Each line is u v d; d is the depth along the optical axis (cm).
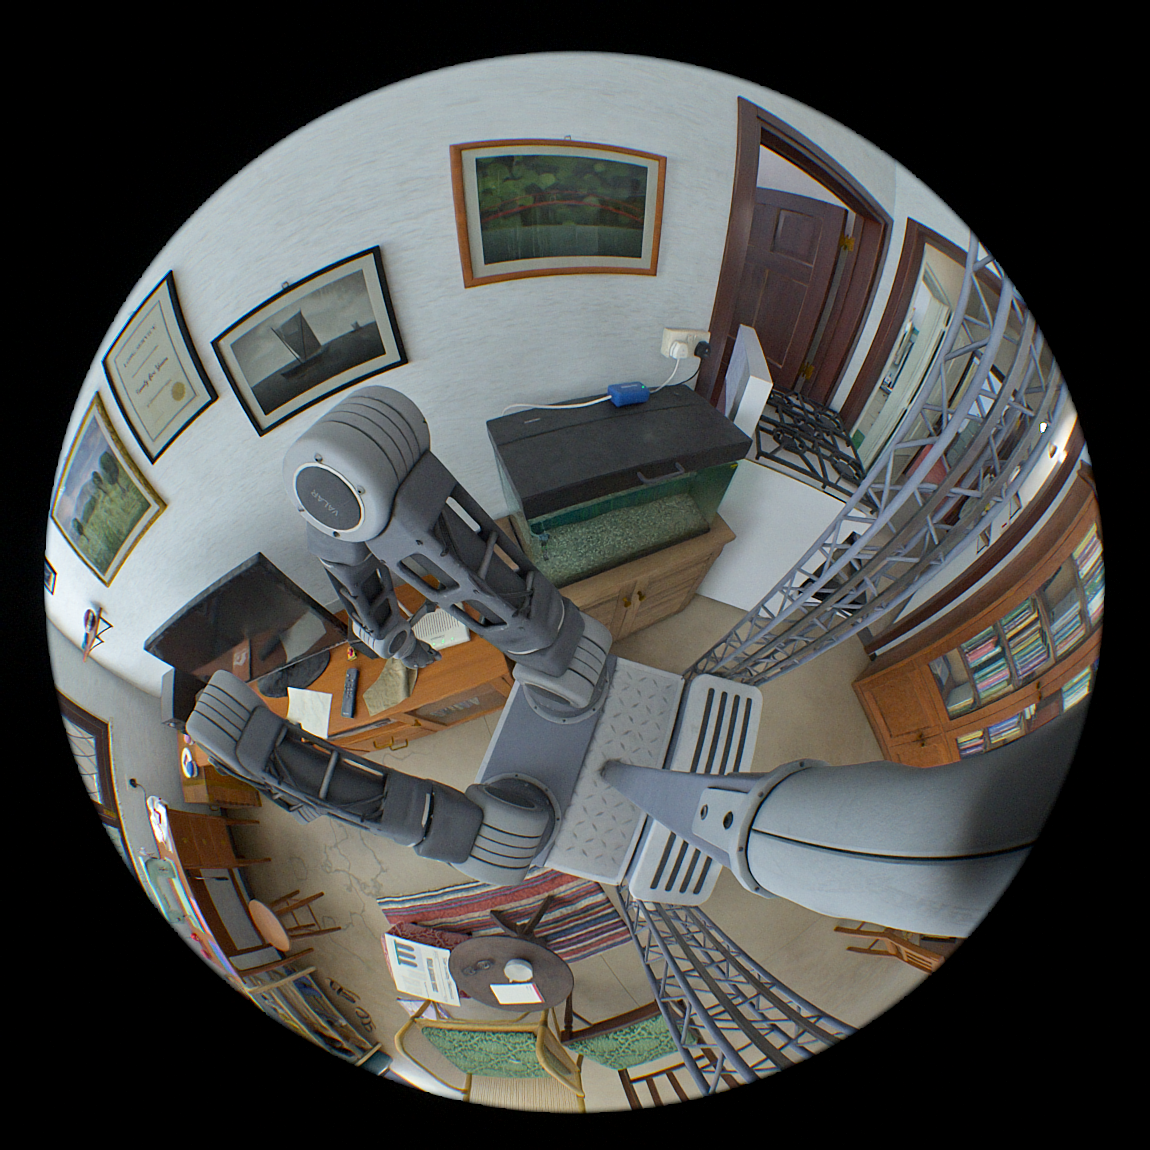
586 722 55.7
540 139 17.7
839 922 63.8
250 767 17.5
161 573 44.3
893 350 81.2
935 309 58.2
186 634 43.9
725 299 63.6
